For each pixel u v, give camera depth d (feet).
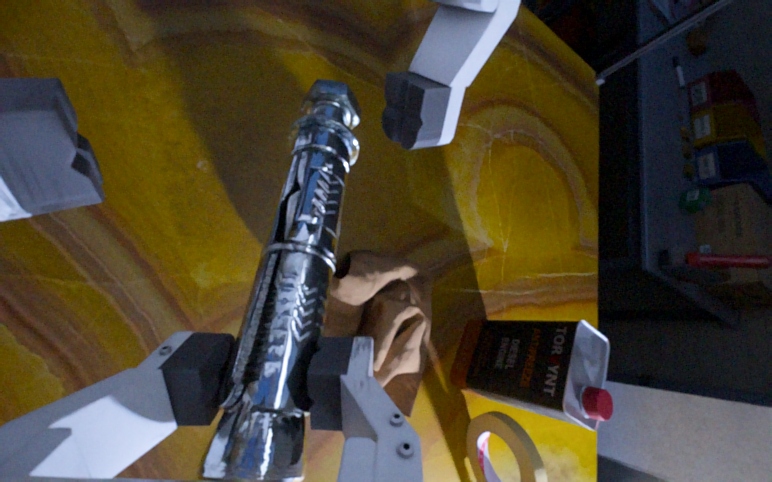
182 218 1.222
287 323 0.286
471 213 1.965
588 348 1.266
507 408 1.819
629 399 2.283
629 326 4.530
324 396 0.258
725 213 3.289
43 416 0.203
